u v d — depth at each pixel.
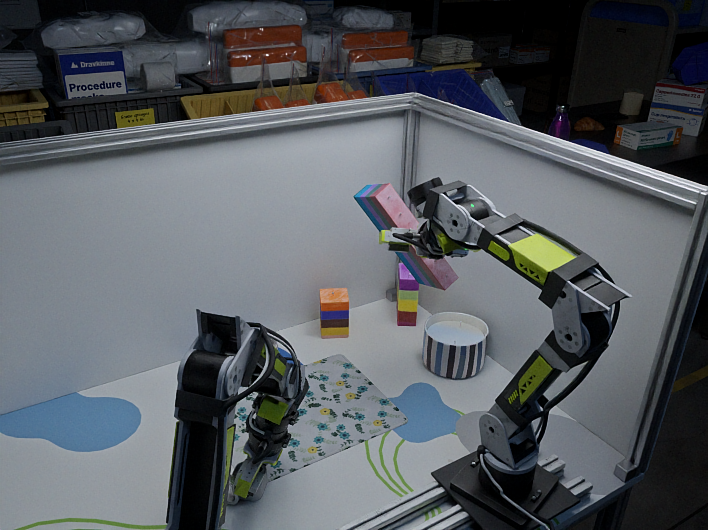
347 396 1.408
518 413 1.015
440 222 1.035
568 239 1.256
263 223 1.489
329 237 1.609
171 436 1.289
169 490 0.812
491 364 1.526
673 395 2.826
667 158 2.428
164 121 1.929
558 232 1.274
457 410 1.375
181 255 1.410
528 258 0.908
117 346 1.416
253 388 0.777
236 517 1.112
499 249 0.946
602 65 3.752
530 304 1.390
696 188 0.996
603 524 1.301
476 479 1.132
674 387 2.877
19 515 1.108
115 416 1.339
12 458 1.227
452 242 1.046
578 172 1.198
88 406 1.366
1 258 1.213
